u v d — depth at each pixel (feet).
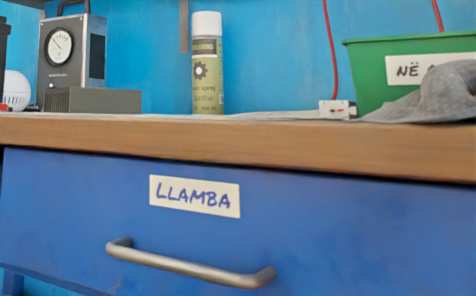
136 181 1.541
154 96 3.809
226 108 3.421
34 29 4.830
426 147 1.031
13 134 1.829
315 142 1.169
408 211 1.088
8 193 1.887
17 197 1.853
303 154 1.180
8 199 1.881
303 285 1.190
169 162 1.488
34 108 3.690
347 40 1.781
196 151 1.355
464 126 1.008
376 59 1.726
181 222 1.419
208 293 1.330
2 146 4.118
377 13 2.943
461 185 1.061
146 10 4.021
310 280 1.182
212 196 1.375
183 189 1.434
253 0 3.454
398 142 1.064
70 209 1.683
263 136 1.248
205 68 3.255
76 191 1.682
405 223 1.088
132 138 1.495
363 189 1.151
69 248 1.653
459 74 1.248
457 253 1.022
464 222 1.025
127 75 4.011
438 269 1.036
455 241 1.028
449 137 1.010
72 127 1.654
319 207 1.202
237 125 1.297
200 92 3.236
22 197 1.837
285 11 3.296
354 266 1.132
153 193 1.494
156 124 1.452
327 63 3.064
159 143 1.433
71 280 1.622
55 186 1.746
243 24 3.466
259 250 1.269
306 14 3.204
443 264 1.033
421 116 1.153
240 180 1.336
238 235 1.311
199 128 1.363
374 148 1.090
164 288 1.412
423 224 1.067
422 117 1.146
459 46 1.589
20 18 4.995
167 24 3.866
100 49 3.742
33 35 4.821
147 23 3.989
